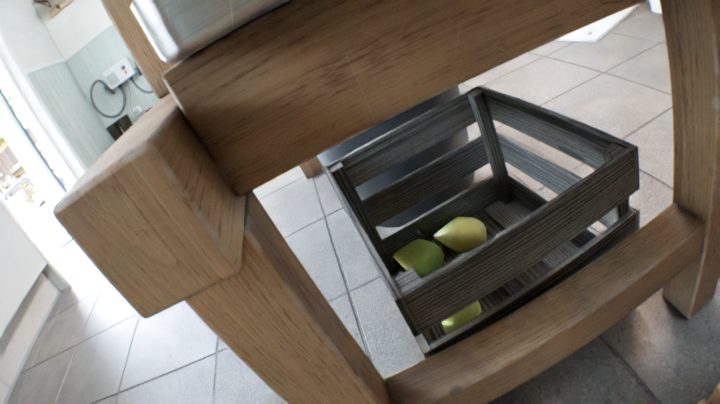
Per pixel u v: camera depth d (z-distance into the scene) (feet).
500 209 2.374
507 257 1.168
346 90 0.653
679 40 0.807
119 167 0.460
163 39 0.470
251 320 0.768
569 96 3.125
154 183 0.478
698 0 0.664
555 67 3.705
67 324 3.971
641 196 1.908
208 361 2.470
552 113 1.537
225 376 2.288
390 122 2.224
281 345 0.812
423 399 1.069
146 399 2.384
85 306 4.131
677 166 1.056
